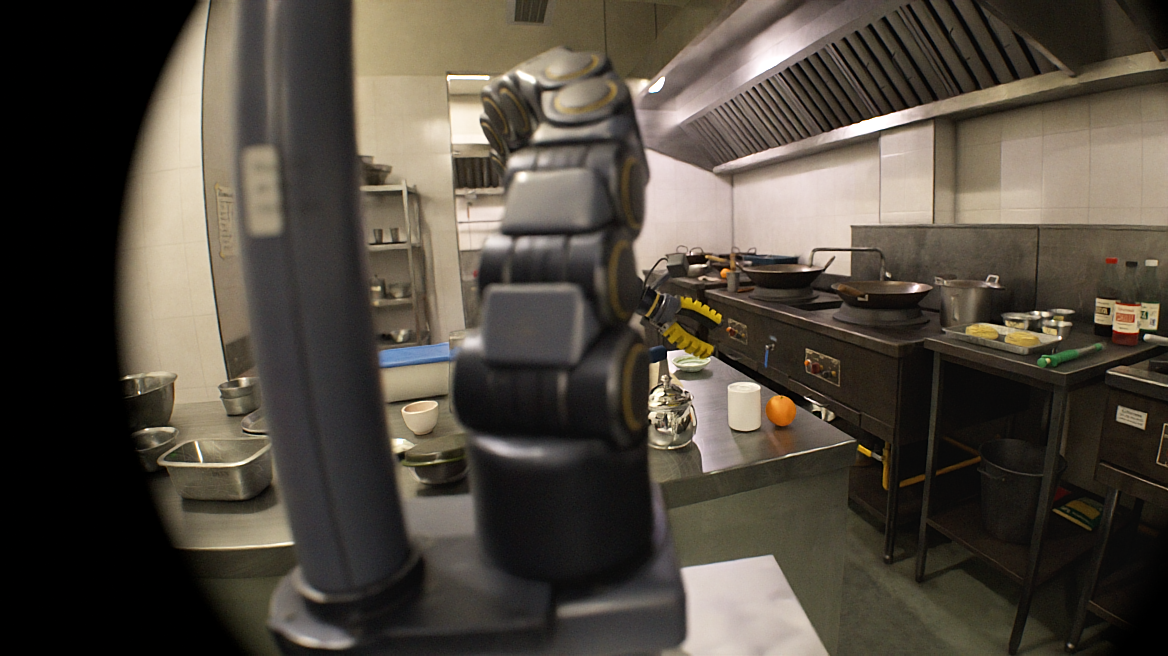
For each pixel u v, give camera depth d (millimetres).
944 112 2086
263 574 506
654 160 4294
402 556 215
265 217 169
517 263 243
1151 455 1007
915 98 2216
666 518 293
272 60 162
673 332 703
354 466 194
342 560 192
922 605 1514
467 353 245
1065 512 1491
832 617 829
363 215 203
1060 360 1154
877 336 1684
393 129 3569
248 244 170
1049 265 1714
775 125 3231
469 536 259
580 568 227
